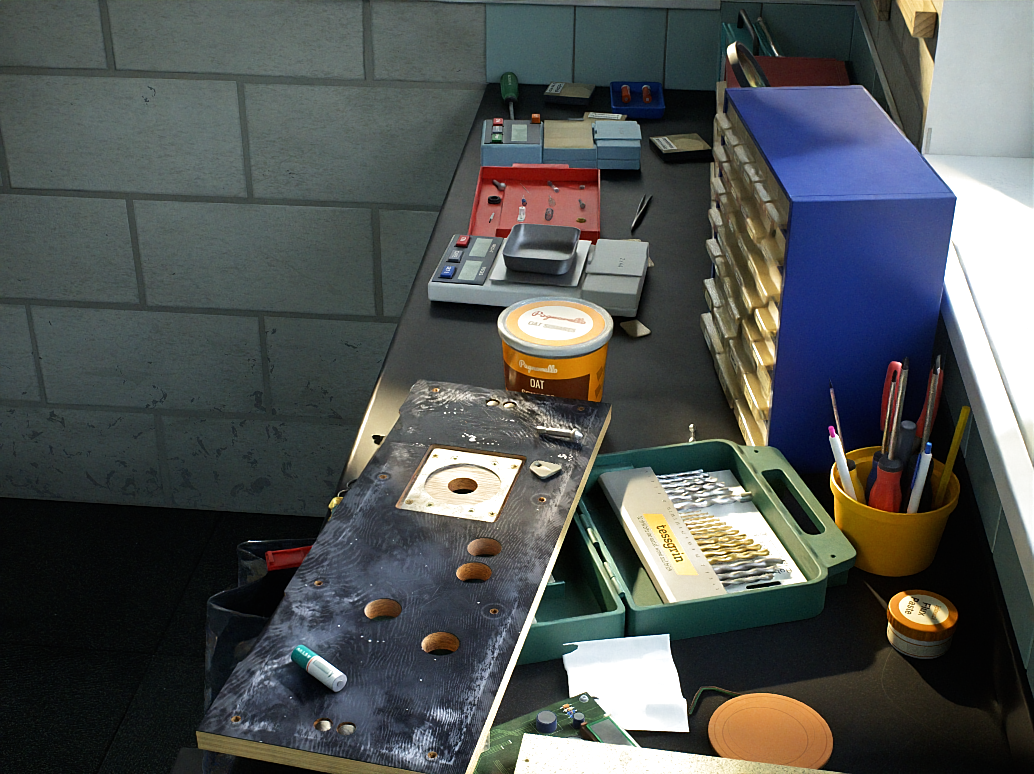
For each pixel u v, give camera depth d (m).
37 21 2.574
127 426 2.966
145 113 2.637
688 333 1.750
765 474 1.428
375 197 2.670
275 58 2.563
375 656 1.162
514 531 1.308
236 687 1.131
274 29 2.538
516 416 1.477
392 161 2.633
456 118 2.582
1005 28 1.682
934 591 1.326
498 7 2.472
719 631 1.273
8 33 2.590
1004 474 1.167
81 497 3.063
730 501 1.416
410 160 2.629
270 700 1.119
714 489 1.441
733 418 1.583
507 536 1.301
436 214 2.674
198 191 2.700
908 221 1.362
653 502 1.398
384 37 2.525
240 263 2.762
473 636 1.184
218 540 2.955
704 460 1.479
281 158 2.652
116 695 2.562
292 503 3.015
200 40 2.561
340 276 2.754
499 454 1.421
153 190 2.708
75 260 2.796
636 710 1.181
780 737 1.158
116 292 2.820
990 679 1.224
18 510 3.044
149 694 2.564
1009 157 1.750
